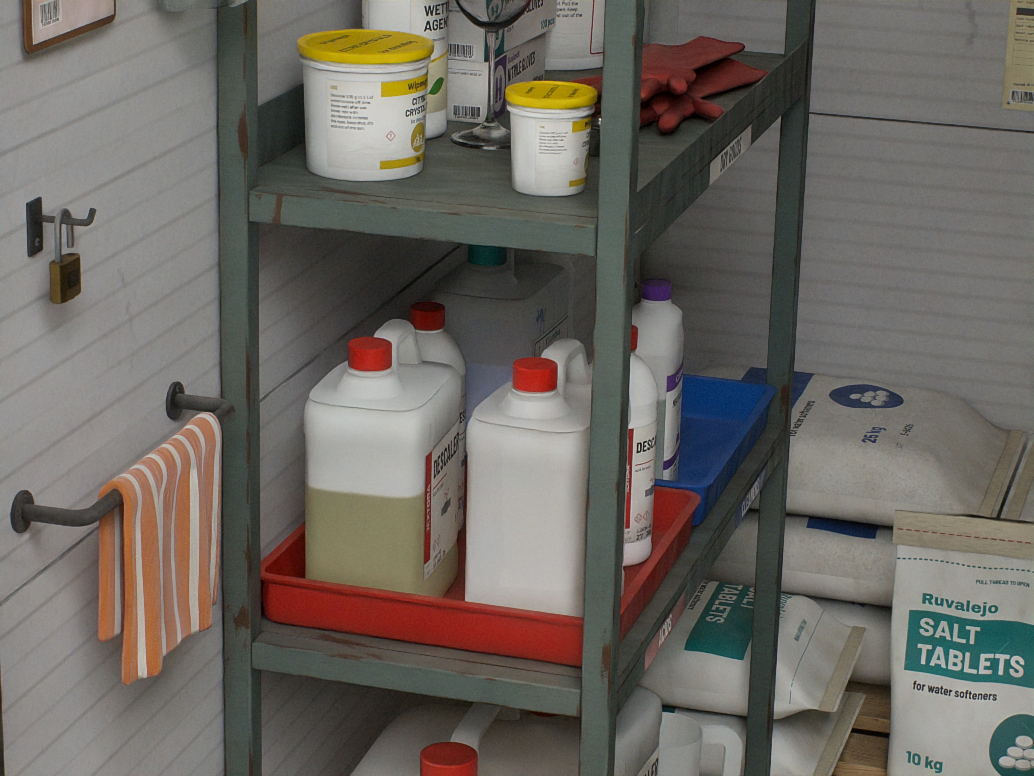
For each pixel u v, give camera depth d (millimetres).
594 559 2525
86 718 2386
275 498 2783
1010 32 3958
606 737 2576
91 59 2244
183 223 2470
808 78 3208
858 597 3879
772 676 3446
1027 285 4065
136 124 2345
